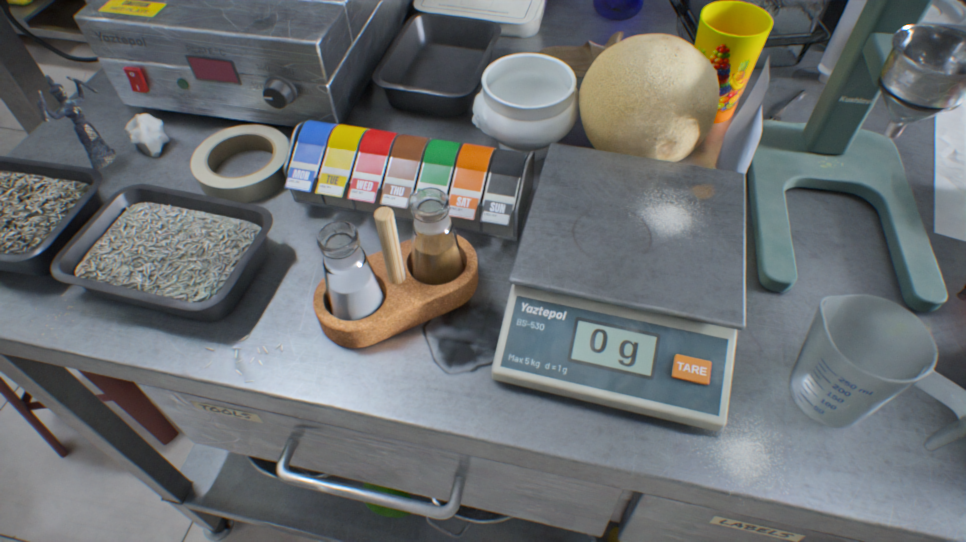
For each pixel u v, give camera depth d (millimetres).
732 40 687
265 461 1137
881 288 616
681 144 650
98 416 893
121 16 700
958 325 587
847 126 675
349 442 600
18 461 1418
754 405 537
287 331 591
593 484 542
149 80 754
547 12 963
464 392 548
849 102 653
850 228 667
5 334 592
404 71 855
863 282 621
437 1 930
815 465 503
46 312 608
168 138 768
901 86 505
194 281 588
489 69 704
